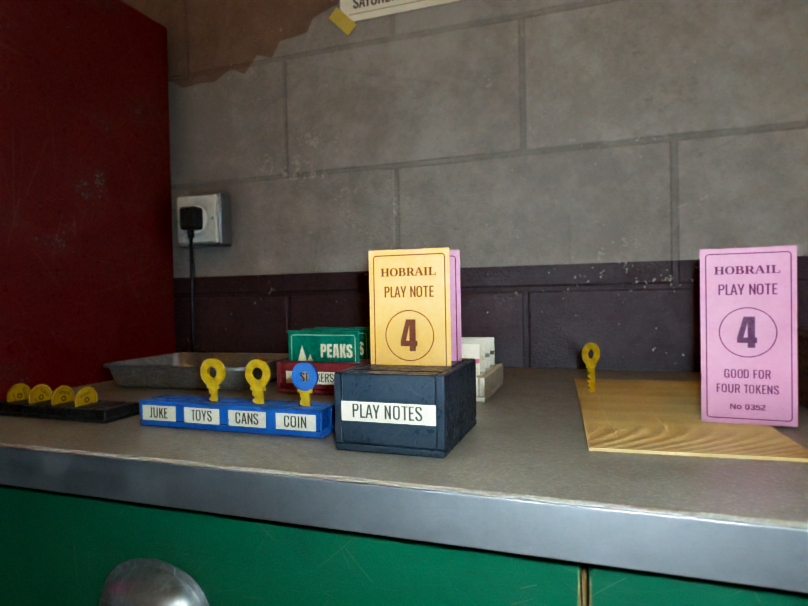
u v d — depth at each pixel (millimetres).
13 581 475
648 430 432
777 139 726
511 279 845
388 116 905
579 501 297
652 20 772
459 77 864
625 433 425
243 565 397
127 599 403
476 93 856
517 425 466
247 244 1000
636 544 285
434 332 429
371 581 364
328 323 949
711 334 453
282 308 979
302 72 955
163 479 386
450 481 331
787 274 433
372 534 338
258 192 989
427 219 887
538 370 786
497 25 843
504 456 379
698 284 761
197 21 1024
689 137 760
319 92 945
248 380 474
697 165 758
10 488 474
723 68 745
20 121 751
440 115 876
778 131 726
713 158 751
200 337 1038
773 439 400
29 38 764
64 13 815
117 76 904
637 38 779
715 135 750
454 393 401
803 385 514
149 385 693
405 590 356
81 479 411
